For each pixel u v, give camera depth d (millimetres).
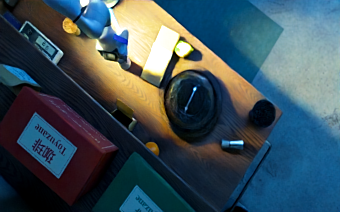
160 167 814
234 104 1375
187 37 1405
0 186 795
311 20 2292
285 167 2225
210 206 802
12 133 652
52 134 647
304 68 2269
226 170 1357
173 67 1398
